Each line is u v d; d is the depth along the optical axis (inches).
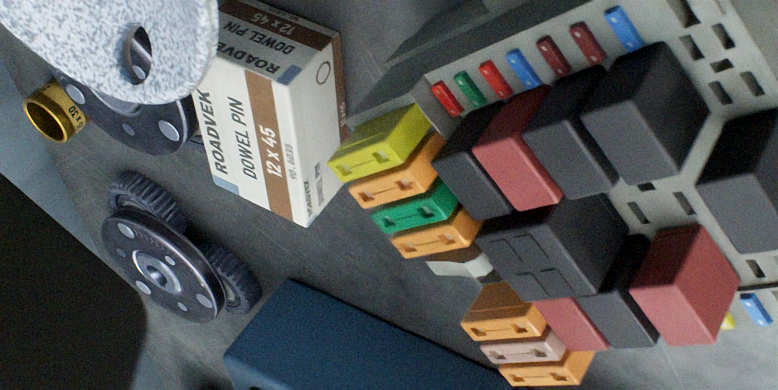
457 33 10.43
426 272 16.28
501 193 9.41
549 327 10.66
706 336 9.13
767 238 7.81
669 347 14.02
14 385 2.73
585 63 8.68
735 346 13.18
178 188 19.25
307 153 13.60
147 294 21.87
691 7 7.66
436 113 10.01
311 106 13.13
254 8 13.43
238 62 12.62
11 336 2.77
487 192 9.42
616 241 9.81
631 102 7.61
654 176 8.02
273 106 12.77
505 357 11.17
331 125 13.96
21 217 2.96
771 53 7.82
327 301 18.66
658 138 7.74
